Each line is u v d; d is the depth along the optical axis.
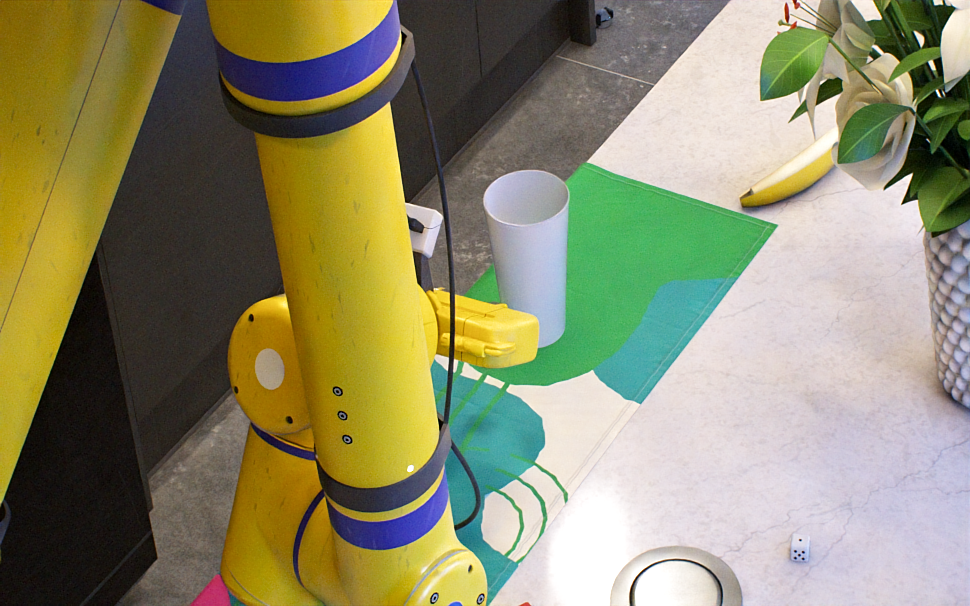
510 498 1.931
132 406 3.263
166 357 3.313
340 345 1.514
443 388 2.055
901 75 1.765
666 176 2.293
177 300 3.303
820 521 1.877
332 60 1.369
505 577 1.855
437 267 3.794
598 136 4.066
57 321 1.464
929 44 1.886
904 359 2.033
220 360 3.523
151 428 3.401
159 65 1.460
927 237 1.904
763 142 2.327
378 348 1.520
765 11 2.533
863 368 2.028
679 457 1.955
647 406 2.012
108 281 3.141
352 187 1.443
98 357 2.942
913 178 1.804
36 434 2.865
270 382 1.699
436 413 1.616
